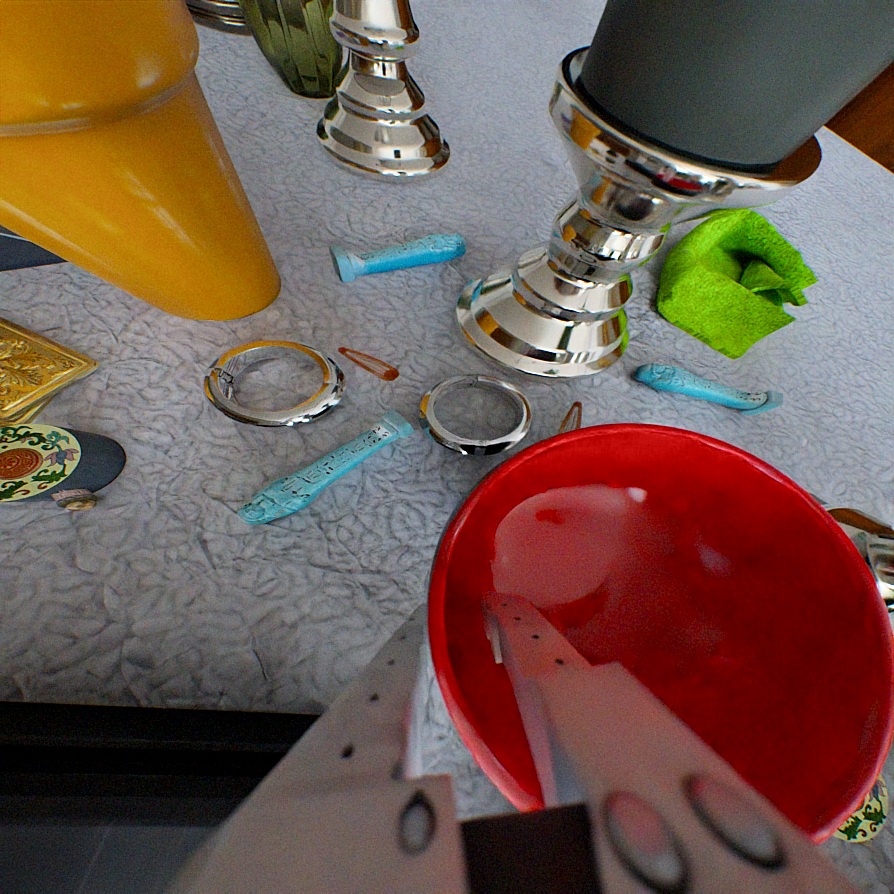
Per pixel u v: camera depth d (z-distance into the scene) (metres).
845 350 0.223
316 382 0.149
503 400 0.163
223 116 0.206
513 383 0.167
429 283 0.183
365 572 0.124
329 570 0.122
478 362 0.169
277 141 0.206
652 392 0.181
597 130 0.070
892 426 0.203
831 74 0.057
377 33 0.151
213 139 0.094
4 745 0.081
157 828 0.061
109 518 0.116
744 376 0.198
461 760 0.108
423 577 0.126
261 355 0.147
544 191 0.234
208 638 0.108
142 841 0.060
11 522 0.111
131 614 0.107
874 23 0.050
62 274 0.148
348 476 0.136
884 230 0.297
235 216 0.112
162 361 0.141
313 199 0.192
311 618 0.115
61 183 0.077
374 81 0.171
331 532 0.127
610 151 0.071
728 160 0.071
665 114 0.065
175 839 0.061
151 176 0.084
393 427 0.130
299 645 0.112
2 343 0.129
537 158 0.248
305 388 0.147
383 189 0.206
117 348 0.140
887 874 0.116
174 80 0.072
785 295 0.207
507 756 0.056
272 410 0.141
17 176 0.073
